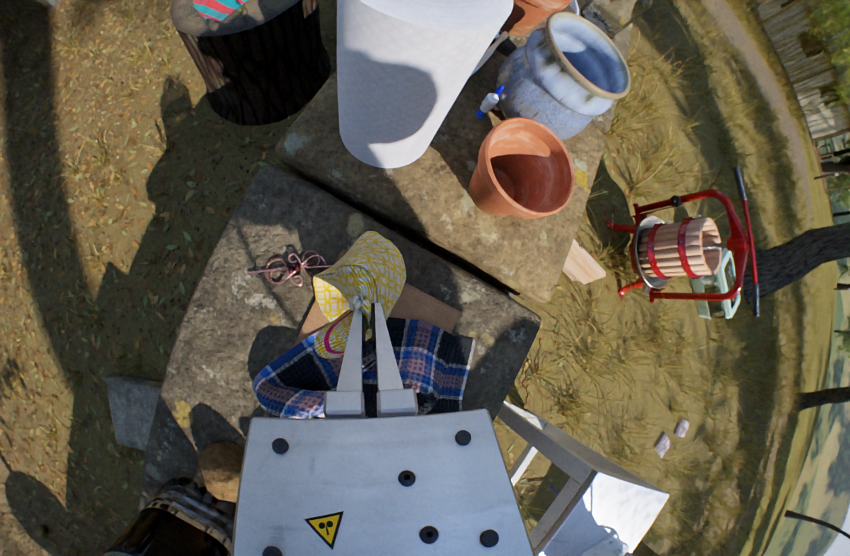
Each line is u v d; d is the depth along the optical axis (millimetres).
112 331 746
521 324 407
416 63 167
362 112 239
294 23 611
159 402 268
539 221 418
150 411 735
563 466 496
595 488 424
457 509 82
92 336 709
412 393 125
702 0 2278
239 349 305
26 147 528
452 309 374
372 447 96
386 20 131
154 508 189
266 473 80
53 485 544
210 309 295
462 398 382
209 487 247
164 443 265
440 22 135
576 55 320
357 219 346
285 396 279
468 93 388
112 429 715
